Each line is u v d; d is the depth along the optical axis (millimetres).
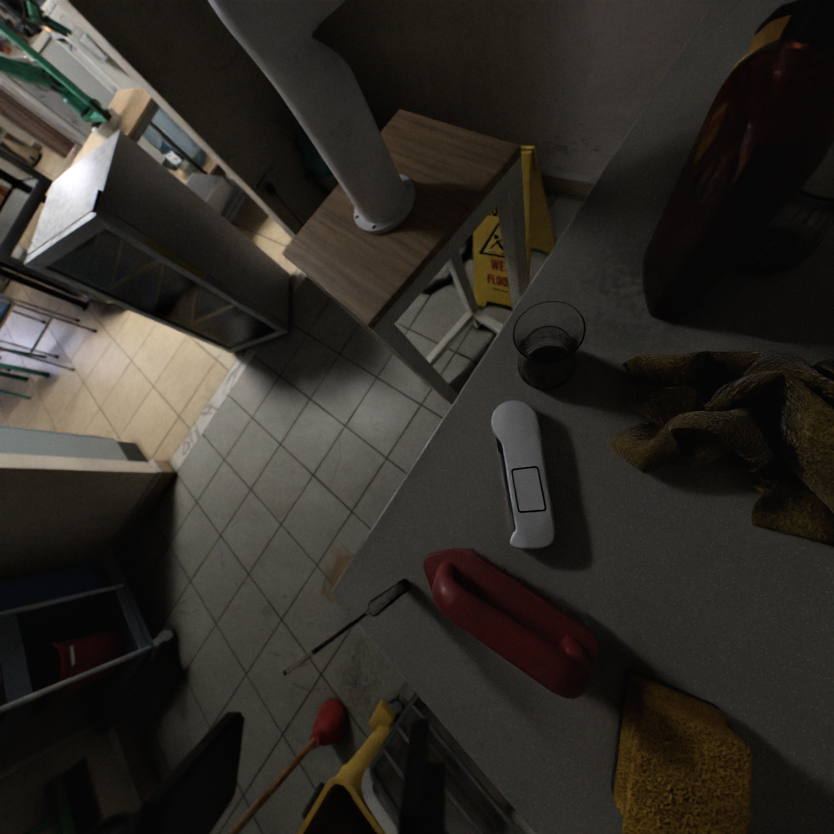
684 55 371
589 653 236
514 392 343
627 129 1029
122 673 1406
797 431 220
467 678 292
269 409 1693
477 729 279
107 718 1366
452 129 533
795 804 206
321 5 307
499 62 1067
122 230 1065
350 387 1531
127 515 1736
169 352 2181
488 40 1028
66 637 1510
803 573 231
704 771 197
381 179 464
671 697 224
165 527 1755
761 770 215
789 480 233
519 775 261
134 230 1101
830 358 256
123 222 1073
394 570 342
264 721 1263
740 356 270
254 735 1264
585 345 329
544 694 268
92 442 1826
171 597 1608
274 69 331
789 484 233
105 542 1715
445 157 522
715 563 250
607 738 247
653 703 214
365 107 400
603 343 323
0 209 2206
